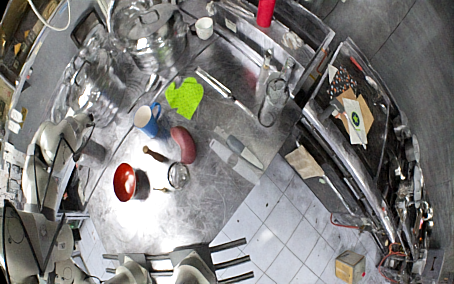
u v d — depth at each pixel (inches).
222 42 29.35
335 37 38.93
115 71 21.53
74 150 7.86
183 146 20.94
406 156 25.44
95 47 24.58
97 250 44.49
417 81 18.40
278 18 28.88
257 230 53.74
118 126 23.94
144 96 25.63
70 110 19.97
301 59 22.95
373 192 24.09
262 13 21.72
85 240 44.30
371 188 24.31
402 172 25.40
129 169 21.31
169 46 23.43
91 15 25.33
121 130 23.78
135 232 19.70
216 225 21.08
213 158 23.45
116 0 19.58
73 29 20.29
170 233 20.29
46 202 3.75
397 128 25.88
